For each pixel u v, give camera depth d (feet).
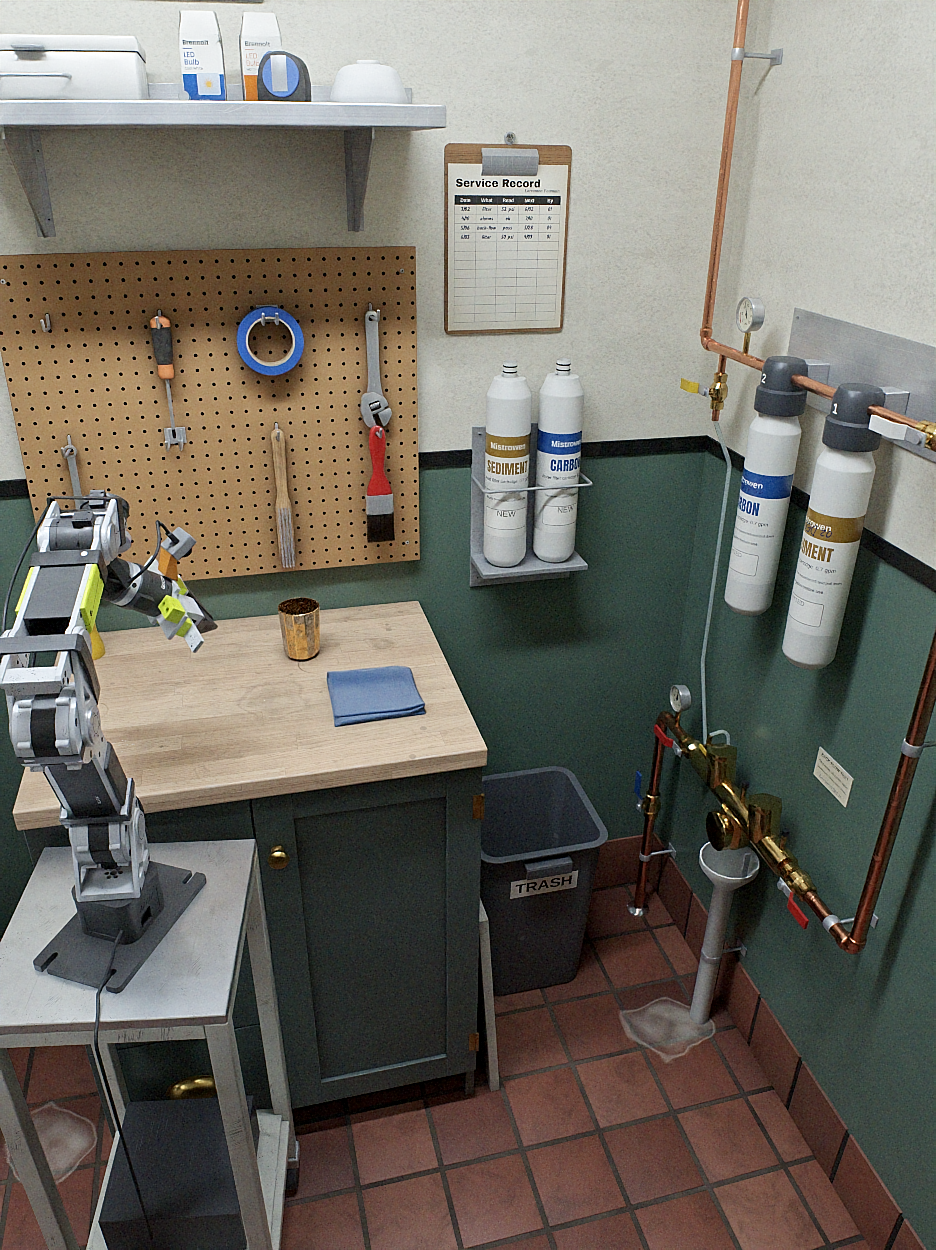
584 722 7.166
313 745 4.763
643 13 5.019
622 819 7.737
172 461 5.405
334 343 5.336
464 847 5.113
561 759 7.275
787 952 5.973
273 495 5.652
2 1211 5.436
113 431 5.244
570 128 5.201
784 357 4.931
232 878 4.214
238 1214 4.465
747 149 5.445
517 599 6.517
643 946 7.432
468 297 5.469
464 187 5.185
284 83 4.187
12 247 4.770
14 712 3.082
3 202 4.668
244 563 5.802
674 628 6.978
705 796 6.910
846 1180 5.495
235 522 5.668
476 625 6.528
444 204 5.206
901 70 4.147
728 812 5.870
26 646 3.047
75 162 4.671
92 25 4.424
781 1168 5.773
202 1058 5.349
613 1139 5.944
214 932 3.919
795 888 5.248
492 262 5.412
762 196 5.353
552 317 5.650
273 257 5.045
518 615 6.578
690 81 5.244
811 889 5.201
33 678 2.974
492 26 4.868
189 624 3.979
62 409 5.120
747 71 5.295
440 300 5.457
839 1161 5.568
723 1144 5.915
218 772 4.544
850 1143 5.421
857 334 4.658
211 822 4.618
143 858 3.878
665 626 6.948
